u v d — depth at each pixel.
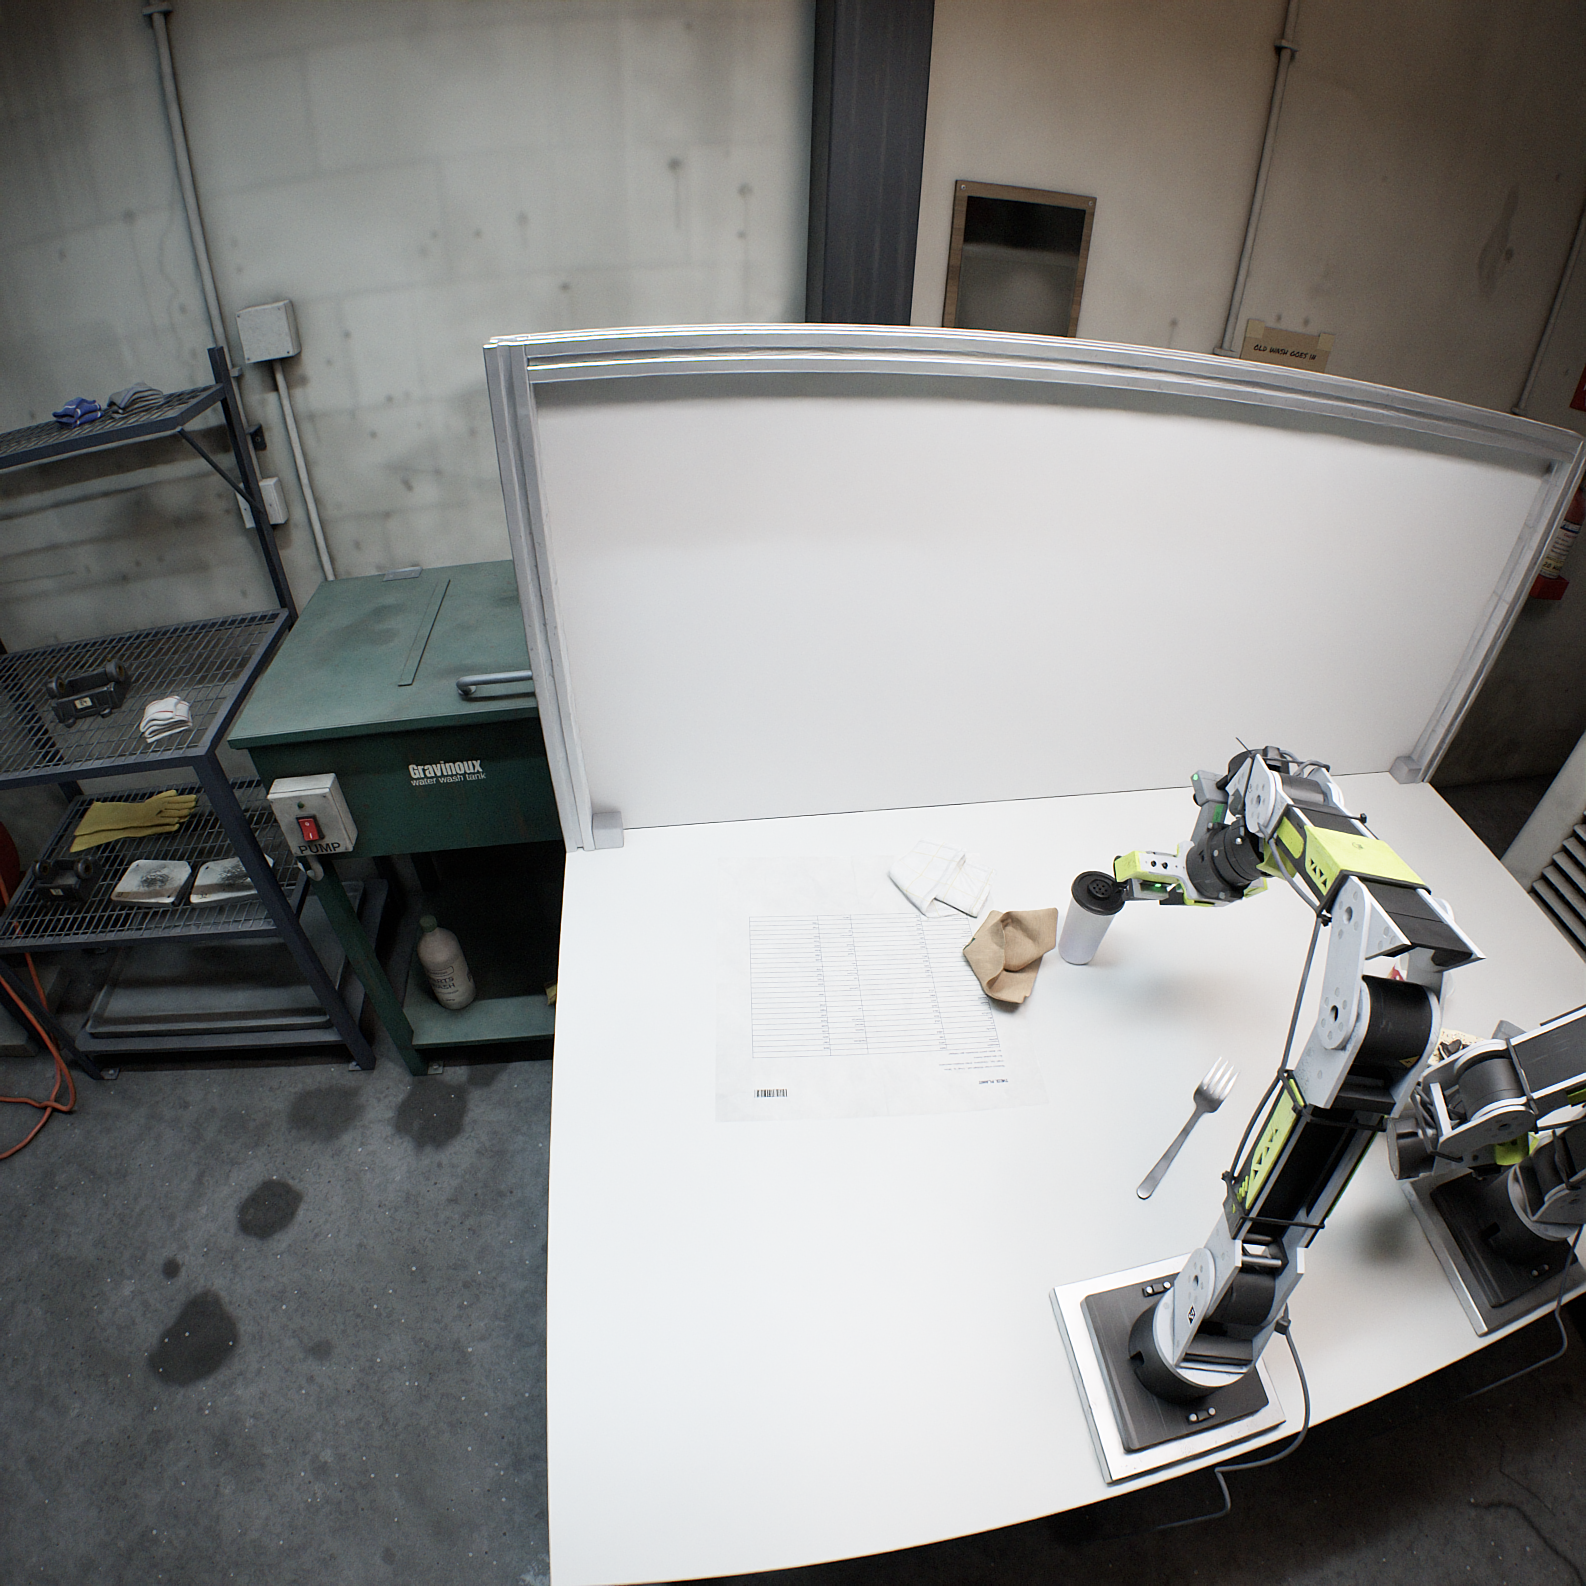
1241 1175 0.548
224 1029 1.565
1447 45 1.048
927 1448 0.601
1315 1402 0.603
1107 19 1.040
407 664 1.189
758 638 1.000
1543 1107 0.517
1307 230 1.304
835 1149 0.819
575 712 1.019
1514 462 0.940
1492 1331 0.626
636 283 1.255
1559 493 0.936
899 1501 0.568
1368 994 0.446
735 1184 0.787
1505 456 0.933
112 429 0.992
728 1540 0.543
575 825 1.110
